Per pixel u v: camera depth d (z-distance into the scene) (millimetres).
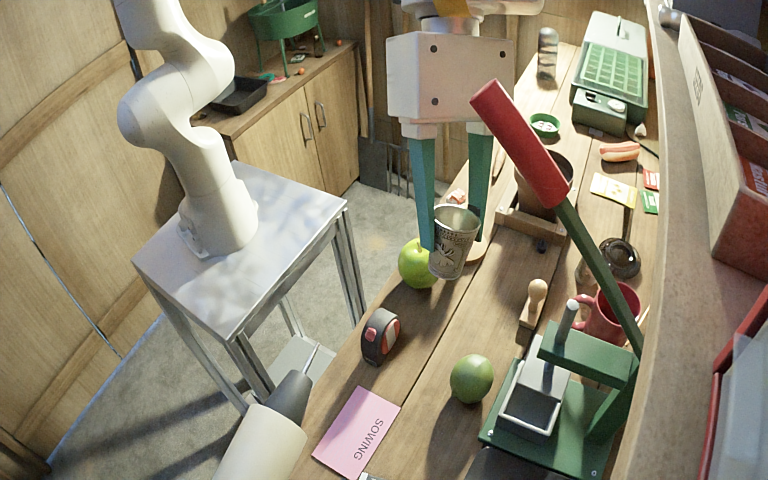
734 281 161
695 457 112
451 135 2128
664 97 289
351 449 561
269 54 2038
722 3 376
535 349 492
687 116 268
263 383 870
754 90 254
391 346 655
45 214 1217
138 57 1364
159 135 640
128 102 586
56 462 1347
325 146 2051
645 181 863
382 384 631
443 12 319
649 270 699
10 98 947
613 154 900
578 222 303
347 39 2029
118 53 1295
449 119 365
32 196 1145
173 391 1632
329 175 2153
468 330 678
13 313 1138
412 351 665
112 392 1629
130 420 1531
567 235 788
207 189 772
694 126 258
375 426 583
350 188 2409
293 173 1902
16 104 979
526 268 747
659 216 219
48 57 1038
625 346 606
